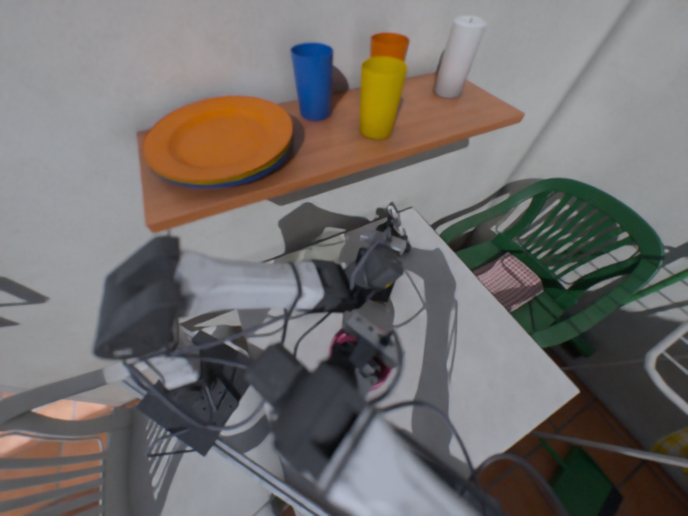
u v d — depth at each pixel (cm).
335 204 82.5
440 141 46.2
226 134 41.0
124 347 27.1
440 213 121.3
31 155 40.8
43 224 48.8
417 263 83.1
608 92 85.8
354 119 48.6
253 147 39.2
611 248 91.5
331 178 41.0
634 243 93.6
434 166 91.4
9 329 62.5
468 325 71.7
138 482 74.2
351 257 83.8
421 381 63.2
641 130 82.2
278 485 50.0
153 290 24.4
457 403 60.7
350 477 18.0
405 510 16.6
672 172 79.6
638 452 57.7
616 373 114.8
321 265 40.6
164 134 39.4
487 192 127.5
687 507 104.7
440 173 96.4
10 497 101.2
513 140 102.3
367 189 84.2
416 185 95.1
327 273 40.4
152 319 24.9
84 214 50.8
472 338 69.6
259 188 36.9
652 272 82.0
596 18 73.6
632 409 114.2
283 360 28.4
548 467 110.9
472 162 100.7
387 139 45.0
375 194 88.1
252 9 39.7
